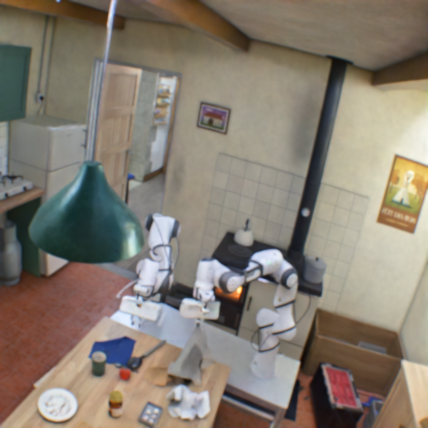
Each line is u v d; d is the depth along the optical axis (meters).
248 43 3.290
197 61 3.466
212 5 1.949
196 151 3.684
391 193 3.273
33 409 1.536
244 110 3.464
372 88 3.106
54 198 0.973
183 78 3.541
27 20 3.339
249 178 3.596
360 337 3.644
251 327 3.268
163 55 3.536
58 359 2.880
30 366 2.714
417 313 3.217
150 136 7.245
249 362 2.396
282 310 2.153
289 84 3.298
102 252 0.915
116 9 2.934
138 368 1.981
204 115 3.556
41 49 3.690
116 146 4.642
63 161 3.650
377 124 3.169
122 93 4.463
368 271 3.505
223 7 1.940
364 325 3.603
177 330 2.547
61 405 1.607
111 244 0.930
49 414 1.525
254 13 1.910
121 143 4.775
